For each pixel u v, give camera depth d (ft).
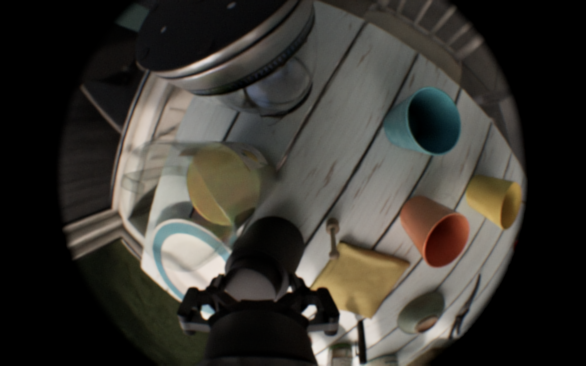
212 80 0.421
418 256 1.041
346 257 1.091
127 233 1.862
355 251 1.047
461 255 0.990
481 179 0.823
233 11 0.318
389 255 1.065
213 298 0.566
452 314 1.044
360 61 0.956
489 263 0.947
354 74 0.972
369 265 1.078
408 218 0.891
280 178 1.101
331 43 0.963
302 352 0.289
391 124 0.821
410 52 0.898
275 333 0.323
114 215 1.803
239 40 0.326
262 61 0.419
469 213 0.954
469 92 2.814
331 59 0.978
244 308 0.483
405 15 2.802
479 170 0.911
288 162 1.084
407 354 1.155
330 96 1.007
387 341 1.155
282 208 1.121
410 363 1.153
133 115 1.544
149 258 1.363
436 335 1.089
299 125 1.051
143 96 1.522
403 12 2.795
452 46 2.714
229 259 0.797
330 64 0.983
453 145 0.603
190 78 0.395
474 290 0.964
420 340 1.116
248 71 0.431
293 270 0.832
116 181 1.686
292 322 0.392
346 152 1.034
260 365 0.204
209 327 0.437
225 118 1.103
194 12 0.340
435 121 0.771
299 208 1.108
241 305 0.497
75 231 1.144
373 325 1.148
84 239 1.222
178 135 1.163
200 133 1.137
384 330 1.143
